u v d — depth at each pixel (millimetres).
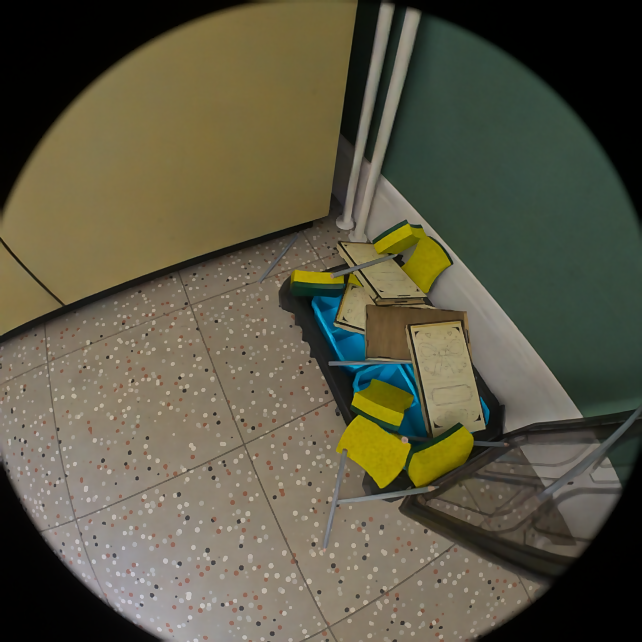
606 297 307
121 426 475
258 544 418
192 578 387
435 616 384
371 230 689
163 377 521
